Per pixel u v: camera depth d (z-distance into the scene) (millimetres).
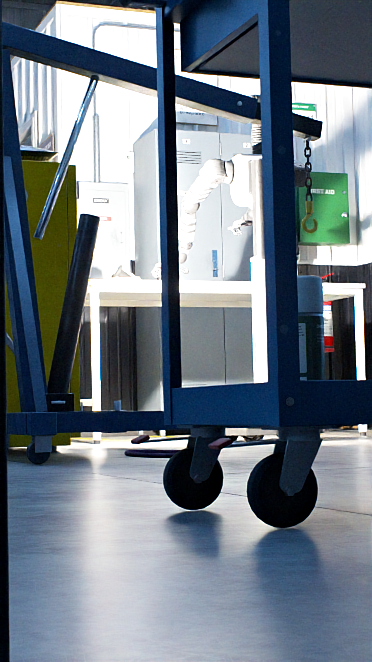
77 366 4609
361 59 1959
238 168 5649
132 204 7439
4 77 3981
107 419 3714
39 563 1280
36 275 4572
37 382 3676
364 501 2002
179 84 4200
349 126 8003
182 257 6055
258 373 5486
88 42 7403
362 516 1735
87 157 7356
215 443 1568
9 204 3889
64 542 1479
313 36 1831
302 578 1126
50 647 824
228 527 1619
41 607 993
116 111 7443
